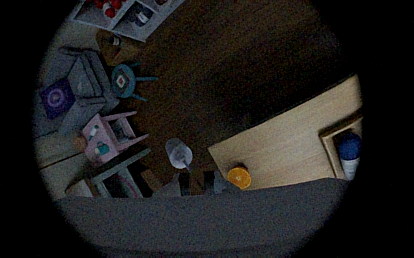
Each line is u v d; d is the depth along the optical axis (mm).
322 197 68
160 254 51
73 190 1107
